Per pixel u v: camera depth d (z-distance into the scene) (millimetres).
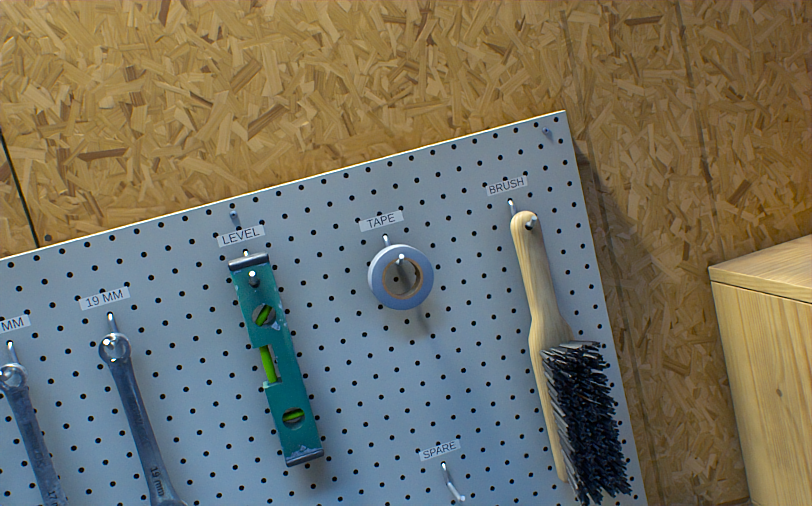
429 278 839
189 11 819
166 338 825
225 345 839
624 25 928
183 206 841
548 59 912
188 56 824
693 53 952
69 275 796
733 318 967
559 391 828
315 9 847
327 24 852
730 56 964
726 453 1031
